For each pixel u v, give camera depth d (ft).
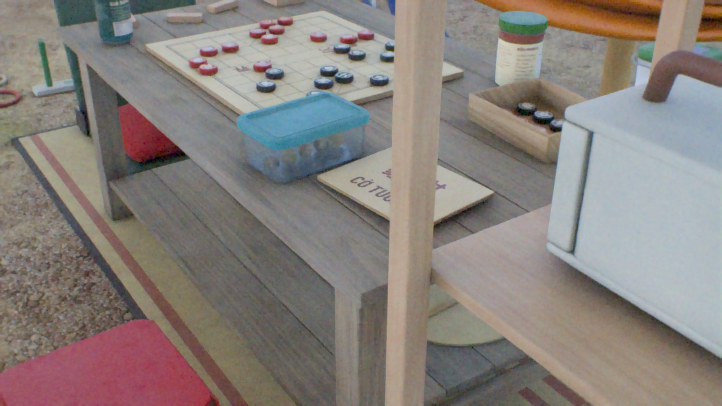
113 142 6.149
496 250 2.853
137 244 6.128
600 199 2.494
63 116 8.304
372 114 4.491
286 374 4.305
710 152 2.223
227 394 4.705
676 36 3.026
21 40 10.468
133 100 4.750
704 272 2.243
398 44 2.357
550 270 2.745
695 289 2.285
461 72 4.987
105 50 5.429
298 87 4.731
